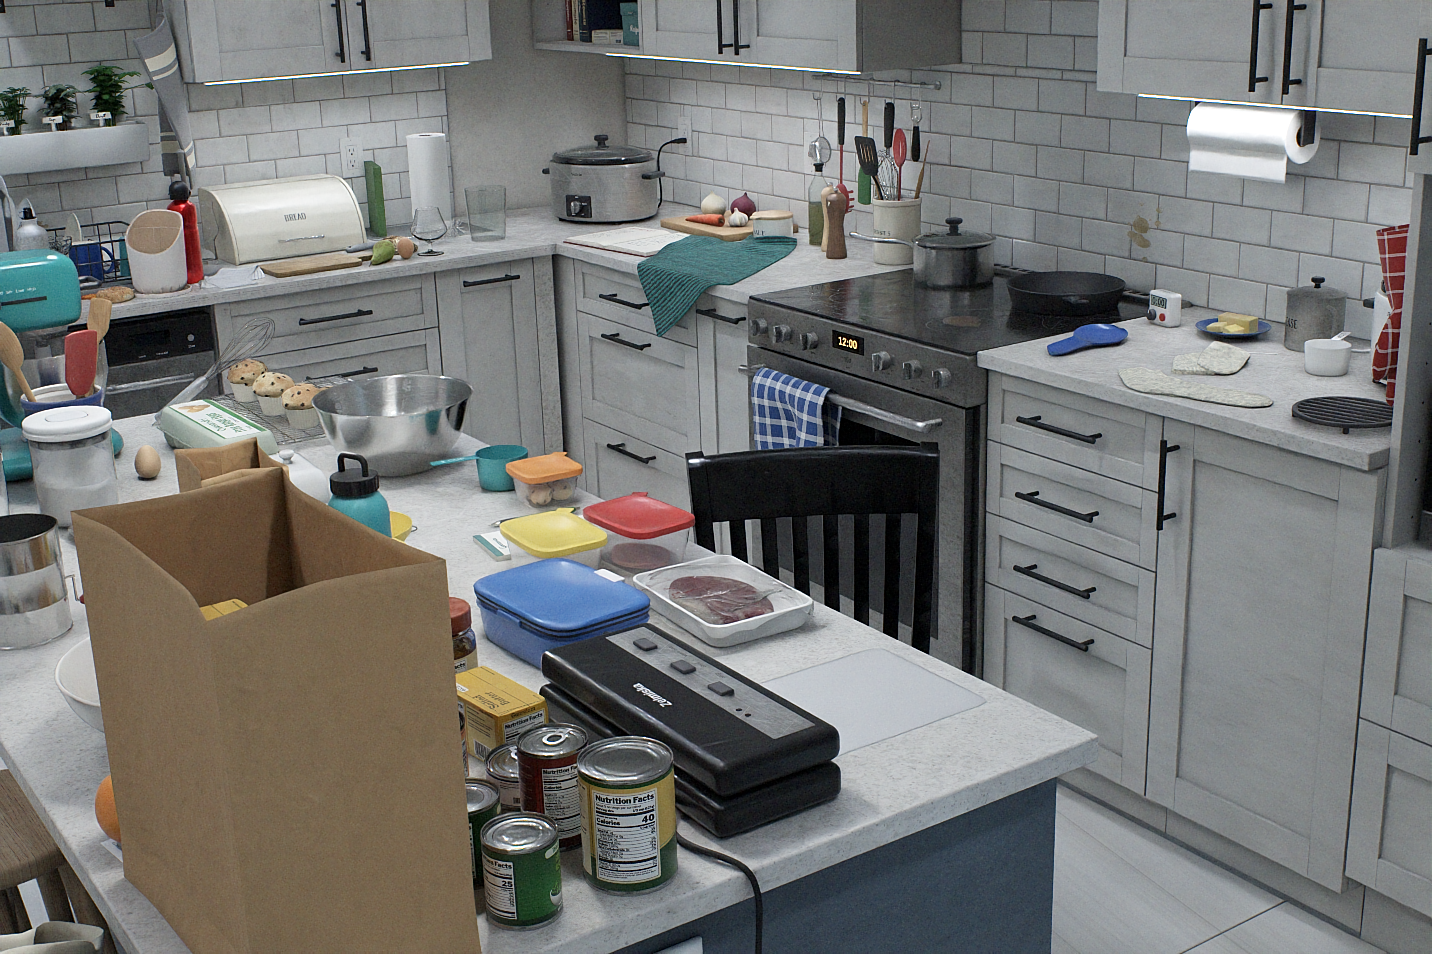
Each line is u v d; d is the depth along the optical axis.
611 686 1.792
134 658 1.468
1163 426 3.126
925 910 1.780
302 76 4.684
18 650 2.142
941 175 4.384
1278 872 3.183
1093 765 3.449
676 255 4.551
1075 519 3.367
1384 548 2.794
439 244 4.861
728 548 4.447
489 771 1.714
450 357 4.750
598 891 1.561
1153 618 3.236
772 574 2.968
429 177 4.956
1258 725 3.080
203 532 1.563
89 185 4.691
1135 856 3.350
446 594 1.363
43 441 2.539
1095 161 3.942
